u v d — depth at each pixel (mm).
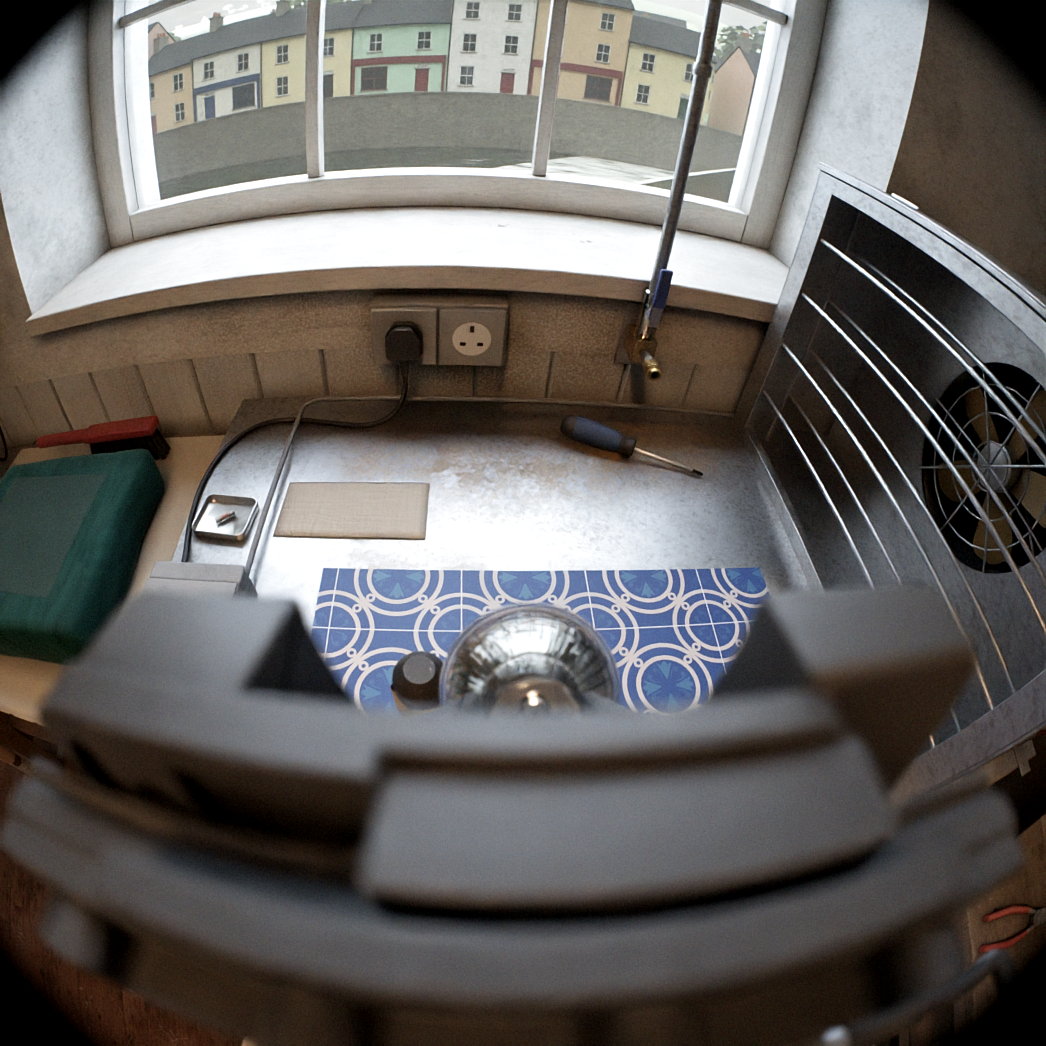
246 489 589
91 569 453
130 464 563
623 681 471
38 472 535
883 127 456
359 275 582
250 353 672
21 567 434
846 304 602
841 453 749
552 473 652
